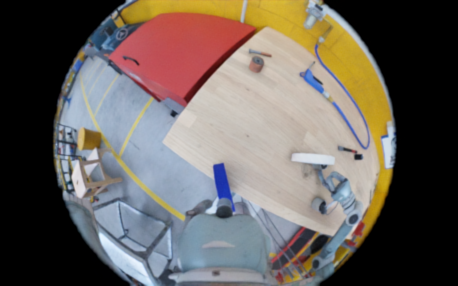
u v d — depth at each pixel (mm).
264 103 340
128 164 1173
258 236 64
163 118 1241
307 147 330
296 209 308
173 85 347
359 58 148
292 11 220
